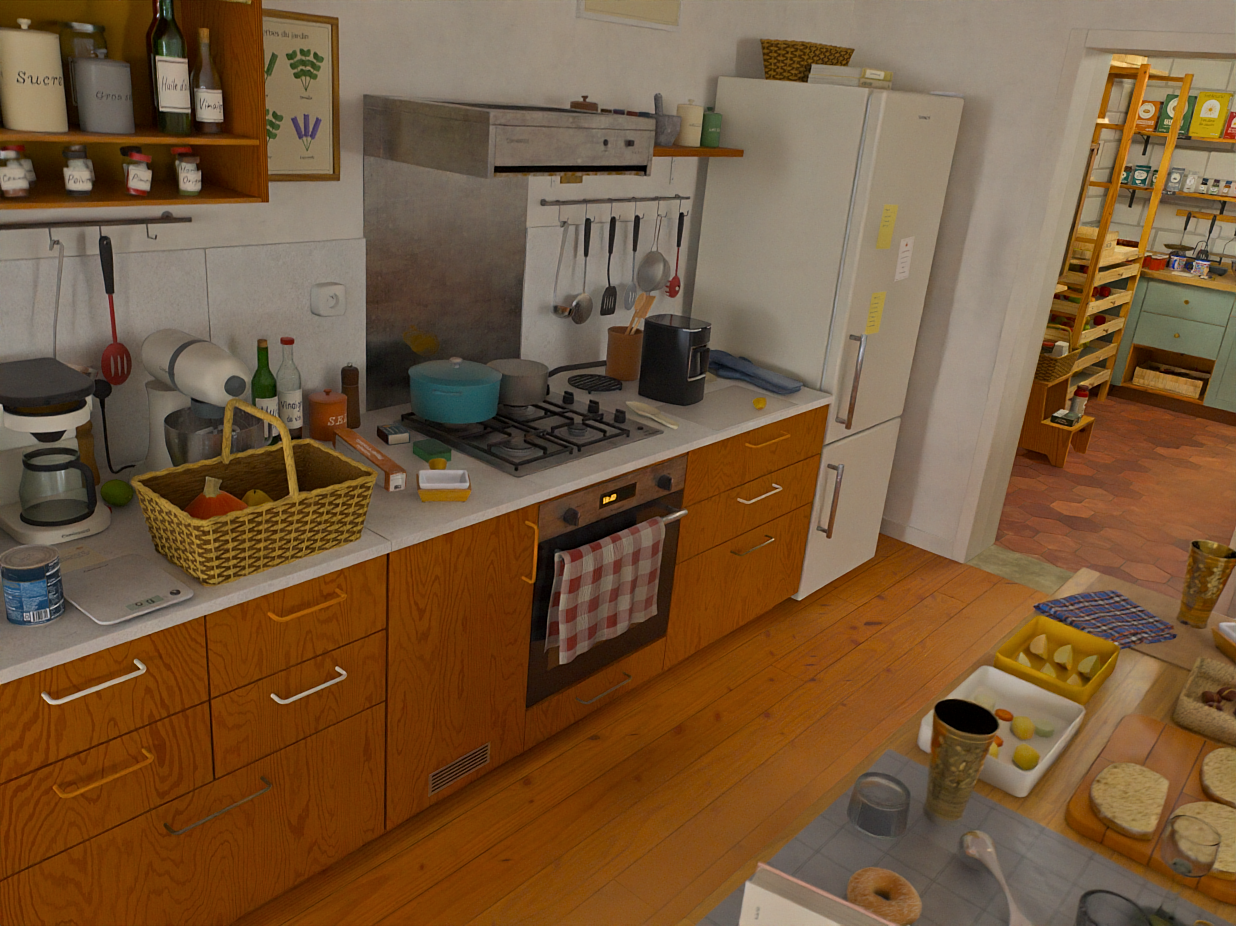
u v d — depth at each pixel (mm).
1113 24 3579
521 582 2522
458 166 2421
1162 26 3484
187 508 1952
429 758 2456
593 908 2386
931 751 1383
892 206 3442
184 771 1932
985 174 3971
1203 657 1805
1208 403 6775
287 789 2141
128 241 2270
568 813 2682
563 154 2524
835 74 3473
